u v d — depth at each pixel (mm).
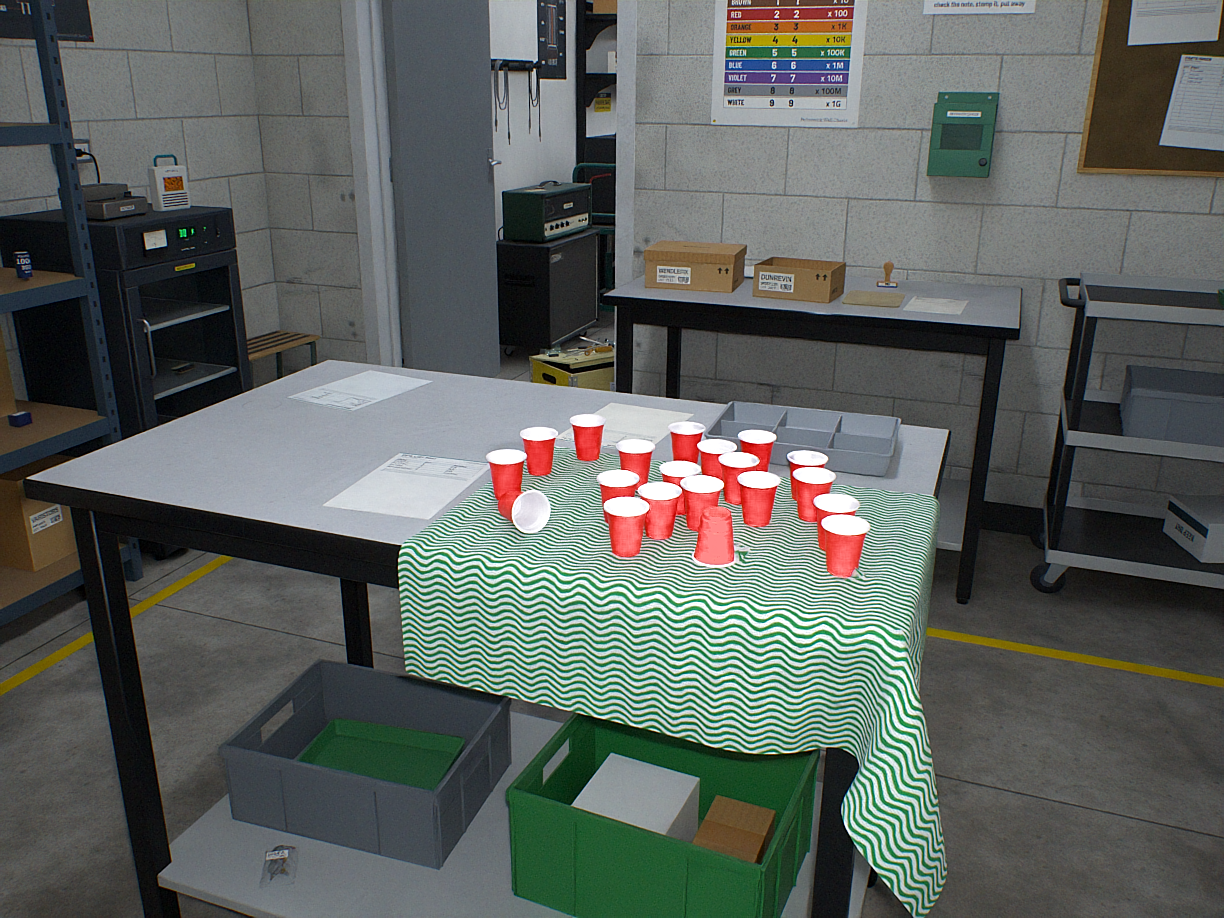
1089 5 2859
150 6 3363
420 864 1680
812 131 3218
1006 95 2999
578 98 6587
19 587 2716
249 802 1755
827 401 3472
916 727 1022
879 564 1175
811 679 1075
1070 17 2883
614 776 1701
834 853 1183
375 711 1982
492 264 4934
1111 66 2875
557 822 1534
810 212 3297
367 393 1800
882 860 1031
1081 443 2749
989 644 2717
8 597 2663
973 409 3311
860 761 1107
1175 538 3009
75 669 2567
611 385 4051
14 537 2784
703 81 3287
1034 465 3299
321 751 1887
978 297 2976
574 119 6627
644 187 3462
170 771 2192
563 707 1195
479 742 1758
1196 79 2814
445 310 4453
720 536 1156
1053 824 2058
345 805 1688
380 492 1369
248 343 3848
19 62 2955
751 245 3397
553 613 1156
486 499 1349
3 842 1985
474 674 1226
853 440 1520
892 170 3172
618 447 1373
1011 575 3101
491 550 1201
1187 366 3055
